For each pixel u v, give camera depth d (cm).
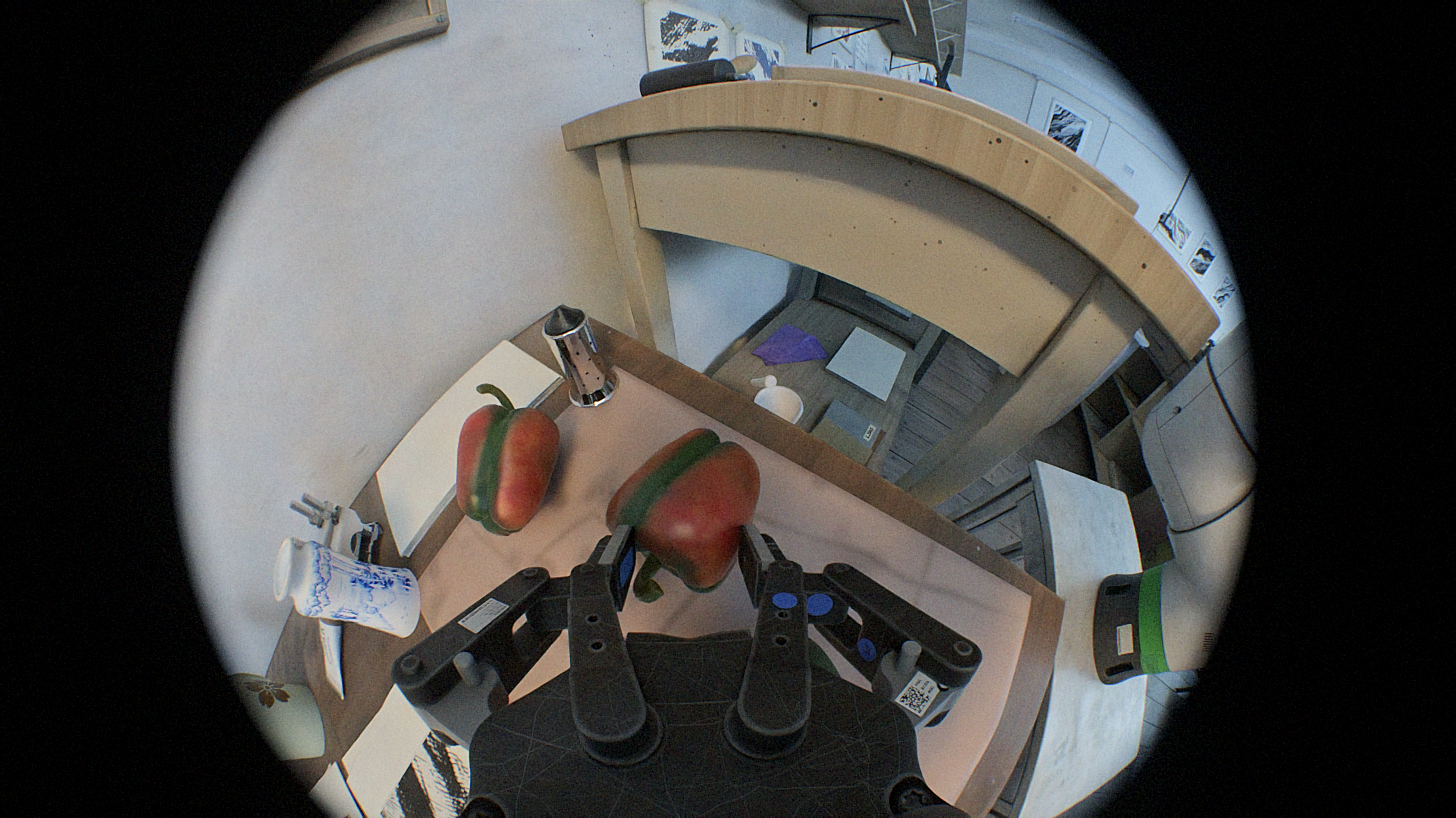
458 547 17.2
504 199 22.5
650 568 12.8
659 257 37.7
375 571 11.4
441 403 25.2
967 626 13.4
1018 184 6.5
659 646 5.5
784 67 10.2
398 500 18.3
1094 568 14.4
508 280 29.6
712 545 11.8
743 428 23.5
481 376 27.2
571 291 38.9
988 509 31.9
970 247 13.2
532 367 27.3
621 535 11.3
